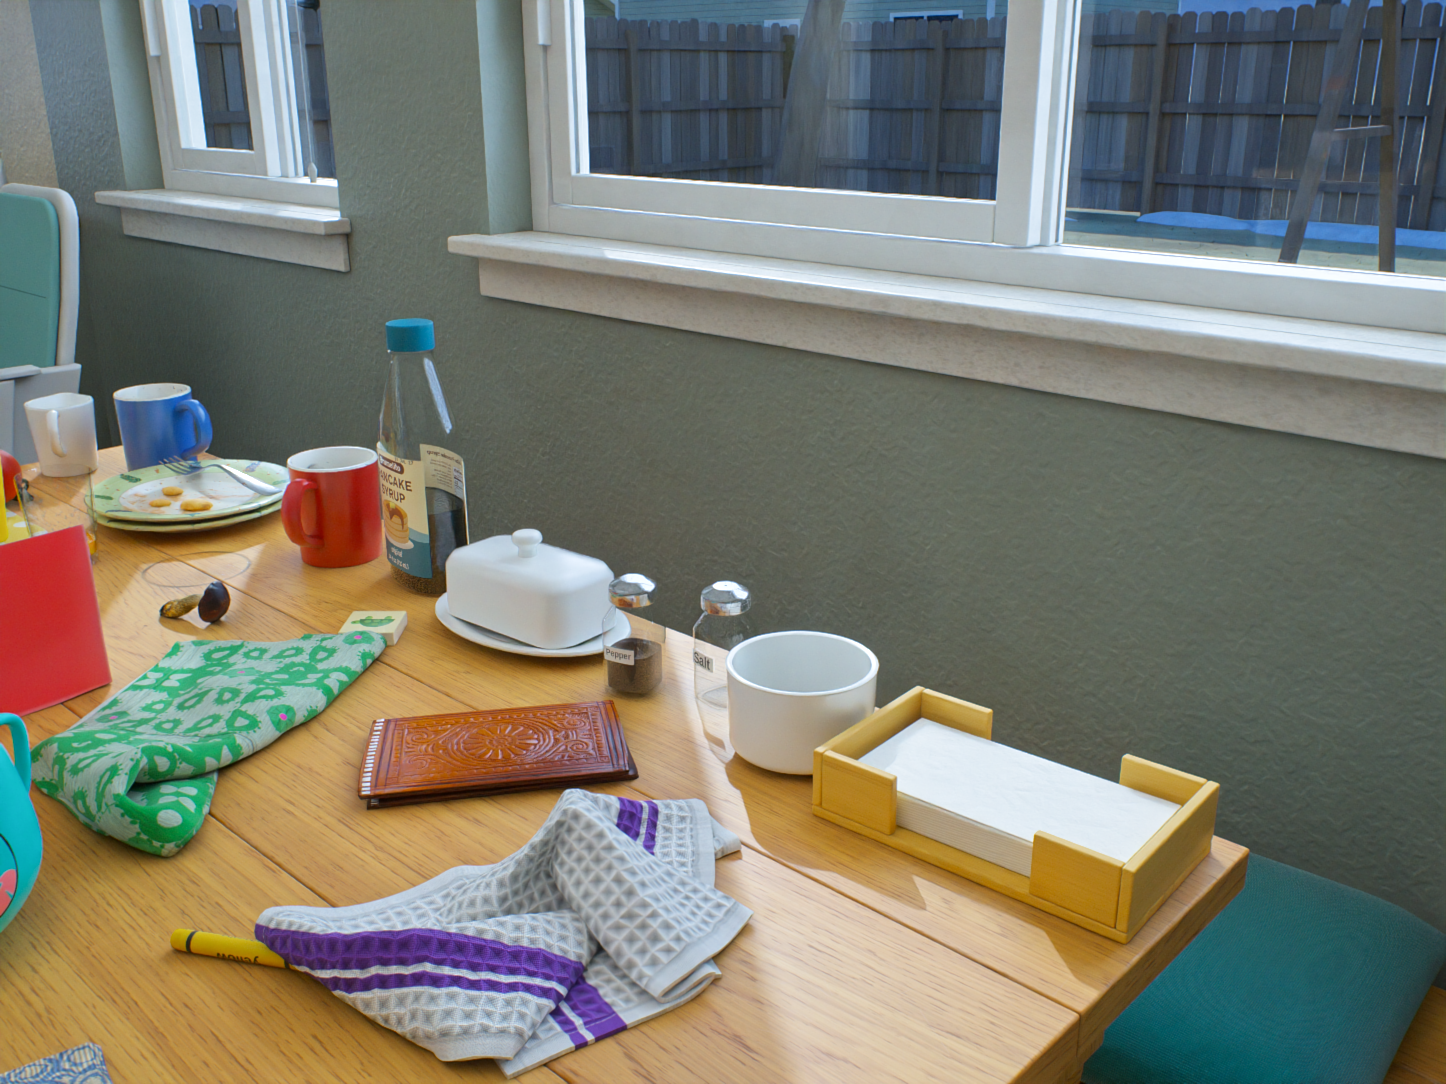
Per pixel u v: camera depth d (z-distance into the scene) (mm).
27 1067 602
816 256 1500
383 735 898
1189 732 1241
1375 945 1028
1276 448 1120
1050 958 687
